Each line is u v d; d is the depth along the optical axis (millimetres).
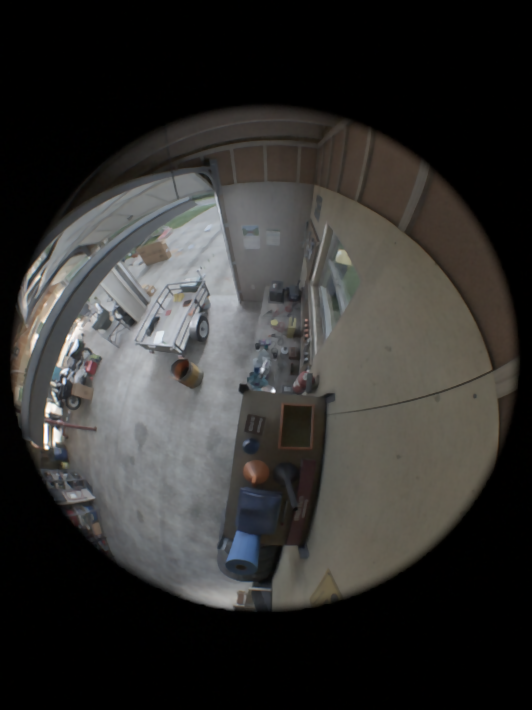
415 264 183
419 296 192
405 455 180
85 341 3274
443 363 140
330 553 199
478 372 67
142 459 1910
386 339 318
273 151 639
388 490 178
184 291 3008
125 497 1444
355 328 503
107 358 2874
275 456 629
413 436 177
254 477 505
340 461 441
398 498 140
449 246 85
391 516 126
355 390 461
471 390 76
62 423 1077
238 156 706
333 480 439
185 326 2586
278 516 443
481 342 62
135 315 3163
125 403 2372
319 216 960
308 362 1216
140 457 1923
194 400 2425
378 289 345
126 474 1709
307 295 1513
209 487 1796
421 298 187
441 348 146
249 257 2244
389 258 268
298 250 2002
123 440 2028
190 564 851
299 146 527
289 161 754
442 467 85
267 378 1603
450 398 115
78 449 1669
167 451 2027
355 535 177
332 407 642
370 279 383
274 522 418
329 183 594
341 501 327
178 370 2376
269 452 638
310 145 486
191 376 2221
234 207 1415
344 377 566
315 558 239
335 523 289
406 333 242
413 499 105
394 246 235
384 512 150
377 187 202
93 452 1761
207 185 976
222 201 1317
